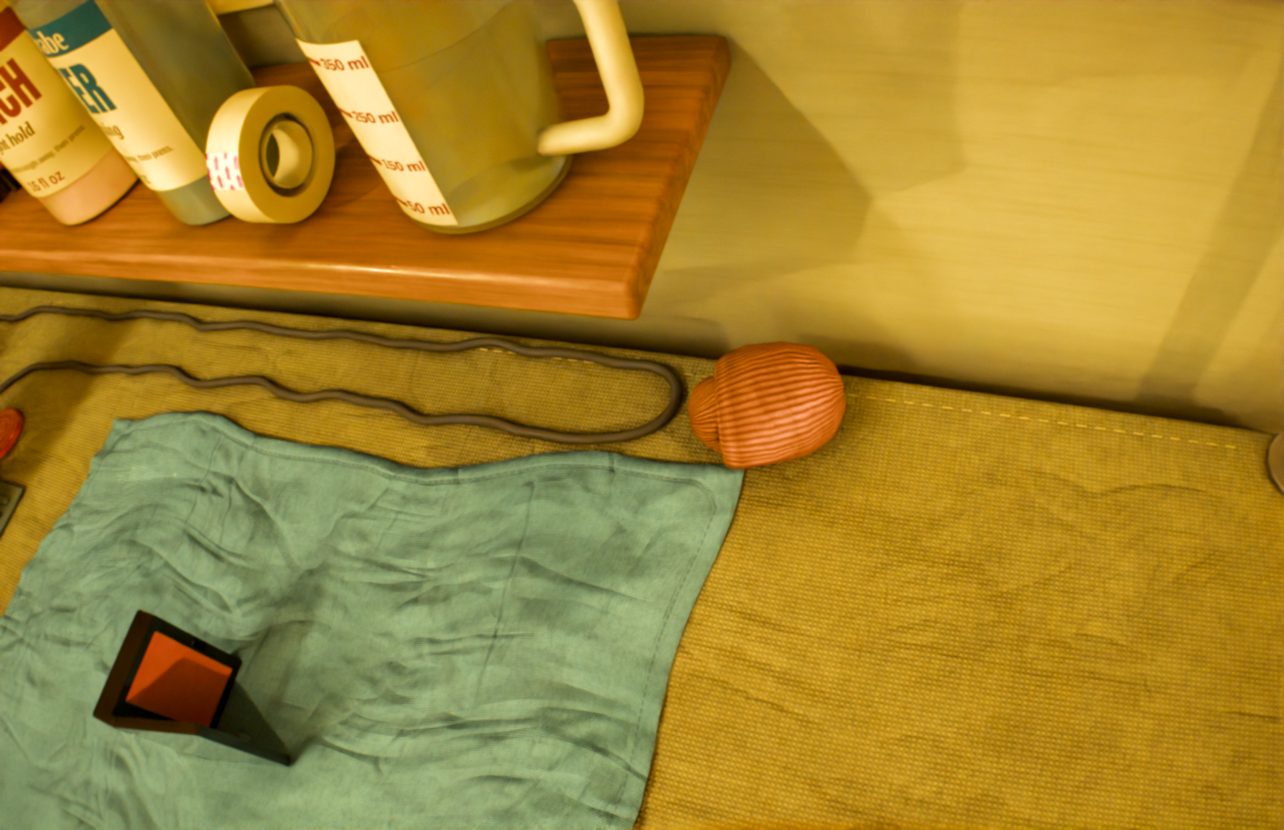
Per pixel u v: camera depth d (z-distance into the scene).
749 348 0.424
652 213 0.273
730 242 0.443
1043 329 0.422
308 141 0.307
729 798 0.351
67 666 0.460
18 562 0.523
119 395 0.597
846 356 0.499
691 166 0.301
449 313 0.592
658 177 0.282
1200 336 0.384
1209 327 0.377
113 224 0.359
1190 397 0.426
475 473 0.476
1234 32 0.248
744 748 0.362
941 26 0.294
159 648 0.376
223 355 0.591
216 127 0.277
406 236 0.294
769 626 0.393
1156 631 0.345
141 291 0.722
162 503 0.520
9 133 0.313
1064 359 0.437
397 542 0.462
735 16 0.320
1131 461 0.395
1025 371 0.457
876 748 0.349
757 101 0.356
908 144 0.350
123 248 0.343
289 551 0.475
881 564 0.398
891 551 0.400
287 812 0.383
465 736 0.386
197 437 0.543
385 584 0.447
